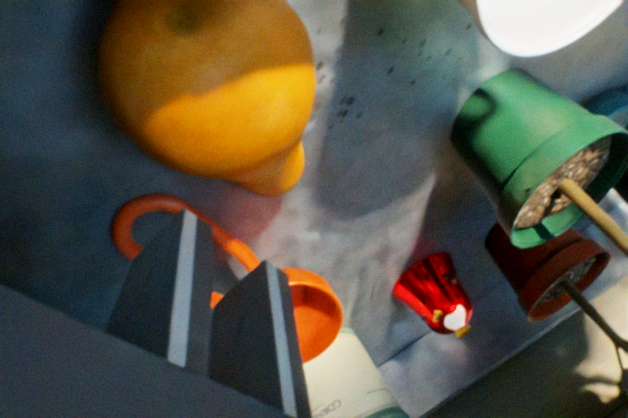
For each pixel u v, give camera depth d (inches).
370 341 20.60
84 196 9.14
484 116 12.60
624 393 17.75
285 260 13.70
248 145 6.76
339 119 11.15
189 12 6.31
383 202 14.25
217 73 6.24
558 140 11.39
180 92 6.15
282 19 6.63
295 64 6.72
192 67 6.13
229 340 5.01
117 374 2.46
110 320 4.60
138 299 4.39
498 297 23.75
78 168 8.70
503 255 18.85
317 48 9.58
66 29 7.16
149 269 4.63
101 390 2.35
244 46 6.30
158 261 4.58
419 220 15.99
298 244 13.51
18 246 9.13
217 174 7.18
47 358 2.26
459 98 12.84
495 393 23.21
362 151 12.28
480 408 23.00
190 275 4.20
